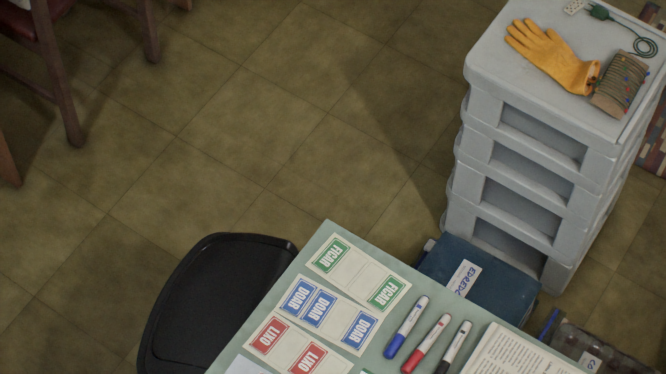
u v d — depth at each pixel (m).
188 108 3.056
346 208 2.886
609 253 2.821
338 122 3.036
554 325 2.707
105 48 3.172
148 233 2.837
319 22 3.233
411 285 1.889
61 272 2.769
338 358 1.813
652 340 2.684
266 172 2.944
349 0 3.283
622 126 2.207
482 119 2.381
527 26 2.348
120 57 3.154
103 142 2.991
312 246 1.929
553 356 1.794
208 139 3.000
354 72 3.132
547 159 2.347
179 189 2.911
